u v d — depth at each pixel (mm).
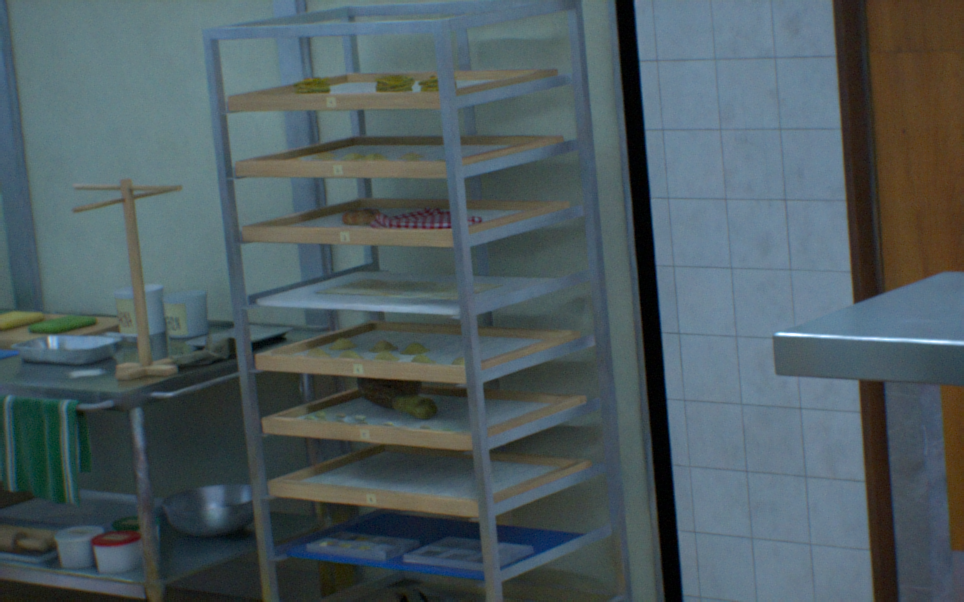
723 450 6108
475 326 5806
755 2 5834
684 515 6209
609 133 6161
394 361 5993
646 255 6136
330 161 5978
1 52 7313
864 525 5916
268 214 6854
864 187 5798
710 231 6017
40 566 6592
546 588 6401
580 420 6368
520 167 6335
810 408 5944
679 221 6063
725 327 6041
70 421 6223
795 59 5800
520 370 6450
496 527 6353
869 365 2498
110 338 6674
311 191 6722
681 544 6229
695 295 6074
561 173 6265
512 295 5939
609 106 6147
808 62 5781
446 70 5701
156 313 6903
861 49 5768
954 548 5853
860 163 5782
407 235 5878
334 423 6120
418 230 5858
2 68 7323
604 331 6159
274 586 6322
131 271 6344
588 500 6399
